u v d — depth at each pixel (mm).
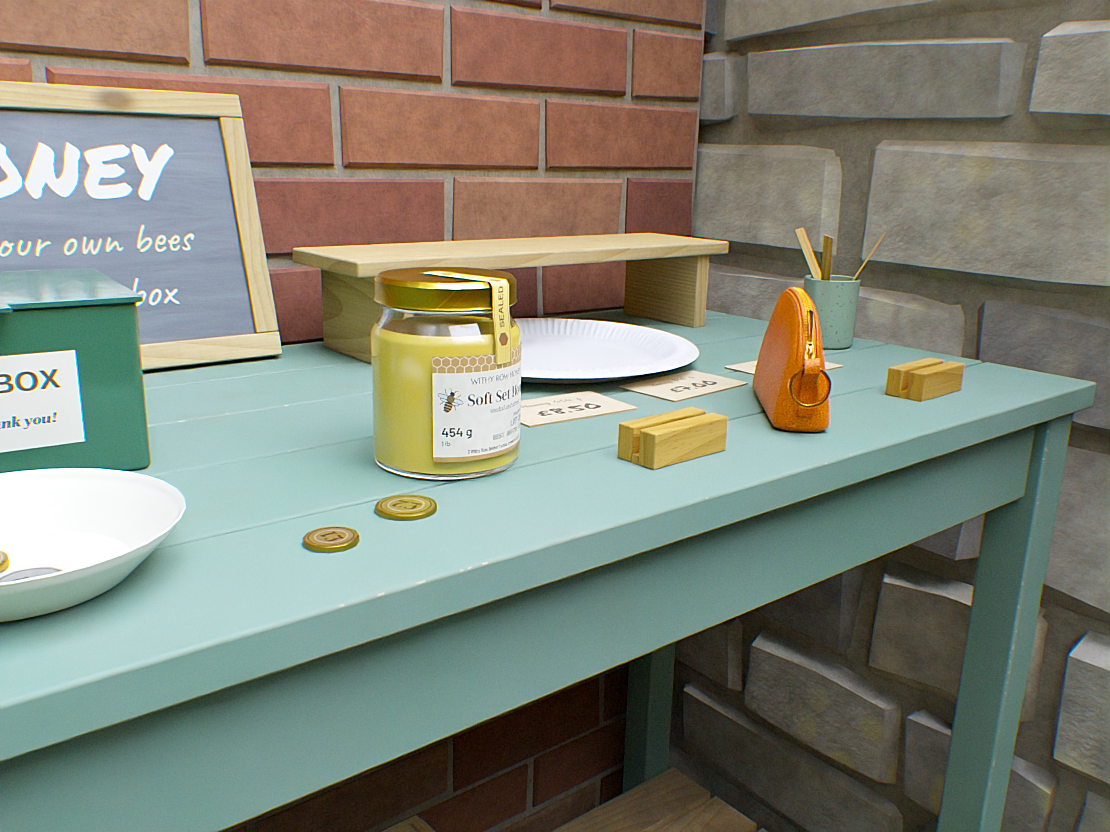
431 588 376
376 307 719
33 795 315
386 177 858
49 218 657
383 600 363
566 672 464
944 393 689
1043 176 818
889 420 620
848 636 1056
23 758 310
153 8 704
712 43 1084
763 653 1133
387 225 864
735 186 1074
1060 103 789
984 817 825
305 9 775
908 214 918
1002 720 801
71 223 665
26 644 317
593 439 561
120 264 683
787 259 1046
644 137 1034
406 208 873
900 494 629
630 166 1033
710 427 533
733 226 1081
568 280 1015
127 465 483
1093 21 779
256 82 764
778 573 560
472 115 894
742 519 495
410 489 472
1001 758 818
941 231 894
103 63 696
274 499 453
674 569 499
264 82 769
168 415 587
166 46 715
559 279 1007
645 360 778
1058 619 876
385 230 864
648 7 998
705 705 1231
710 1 1067
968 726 822
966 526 914
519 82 918
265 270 744
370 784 994
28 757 311
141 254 692
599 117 990
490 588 395
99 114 681
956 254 884
